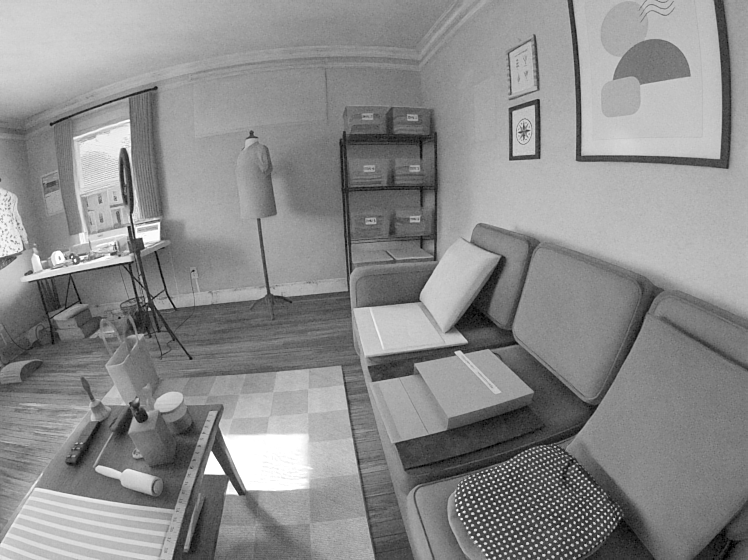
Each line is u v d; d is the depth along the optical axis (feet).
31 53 2.794
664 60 1.533
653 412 1.271
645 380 1.393
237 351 6.446
